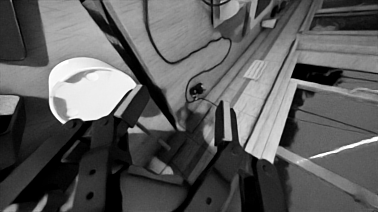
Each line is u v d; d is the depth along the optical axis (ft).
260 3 2.177
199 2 1.059
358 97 1.689
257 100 1.838
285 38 2.990
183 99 1.510
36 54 0.473
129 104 0.262
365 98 1.649
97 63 0.491
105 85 0.485
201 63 1.507
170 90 1.231
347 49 2.268
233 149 0.205
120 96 0.555
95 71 0.439
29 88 0.494
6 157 0.312
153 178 0.176
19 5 0.405
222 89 2.107
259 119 1.517
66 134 0.203
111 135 0.208
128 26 0.691
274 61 2.430
